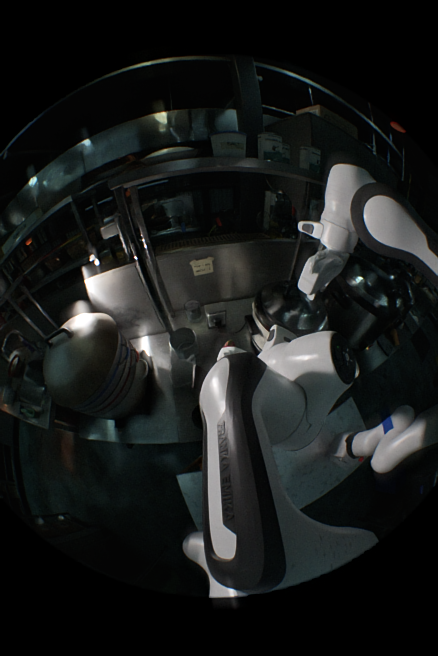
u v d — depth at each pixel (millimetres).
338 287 590
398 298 374
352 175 101
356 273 482
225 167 283
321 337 167
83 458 869
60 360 385
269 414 138
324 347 153
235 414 109
